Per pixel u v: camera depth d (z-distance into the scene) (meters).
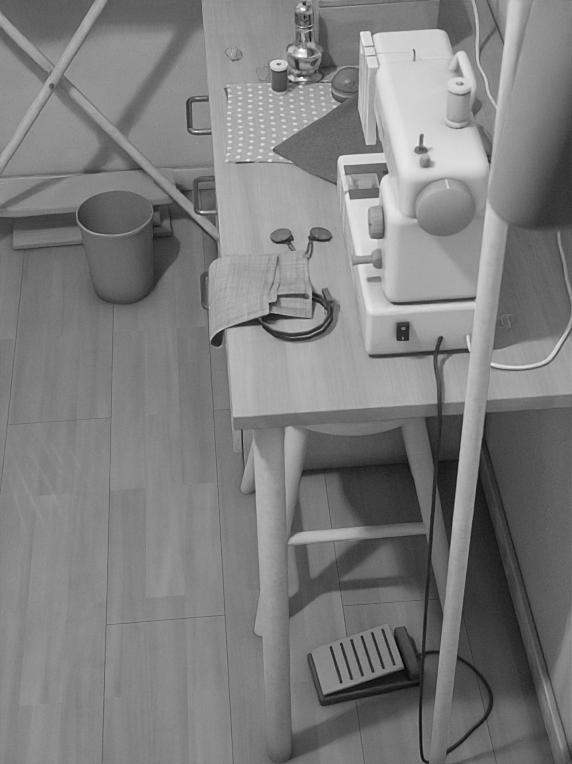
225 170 1.799
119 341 2.675
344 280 1.625
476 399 1.361
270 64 1.906
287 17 2.098
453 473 2.401
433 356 1.501
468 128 1.404
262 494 1.585
